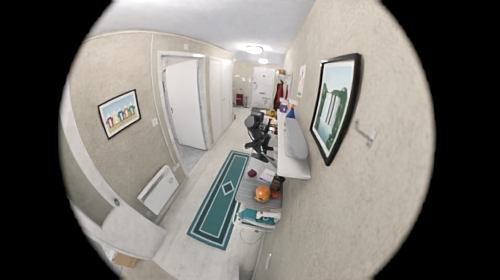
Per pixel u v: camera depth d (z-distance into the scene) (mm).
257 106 5596
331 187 264
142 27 330
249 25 859
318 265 114
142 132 832
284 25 743
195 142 2493
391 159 70
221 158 2357
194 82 1742
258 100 5422
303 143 502
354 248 61
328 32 260
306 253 205
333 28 209
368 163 136
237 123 3908
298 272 156
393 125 71
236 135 3213
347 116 219
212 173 1980
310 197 384
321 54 393
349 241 88
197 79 1721
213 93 2235
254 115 668
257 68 4640
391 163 69
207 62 1692
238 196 768
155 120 987
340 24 154
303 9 371
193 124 2227
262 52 2314
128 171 647
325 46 330
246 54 2738
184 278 357
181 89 1856
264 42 1484
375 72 99
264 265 494
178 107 2088
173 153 1381
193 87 1796
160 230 755
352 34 124
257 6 462
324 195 287
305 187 469
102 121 330
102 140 351
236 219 1276
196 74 1657
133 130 711
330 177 287
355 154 190
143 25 311
